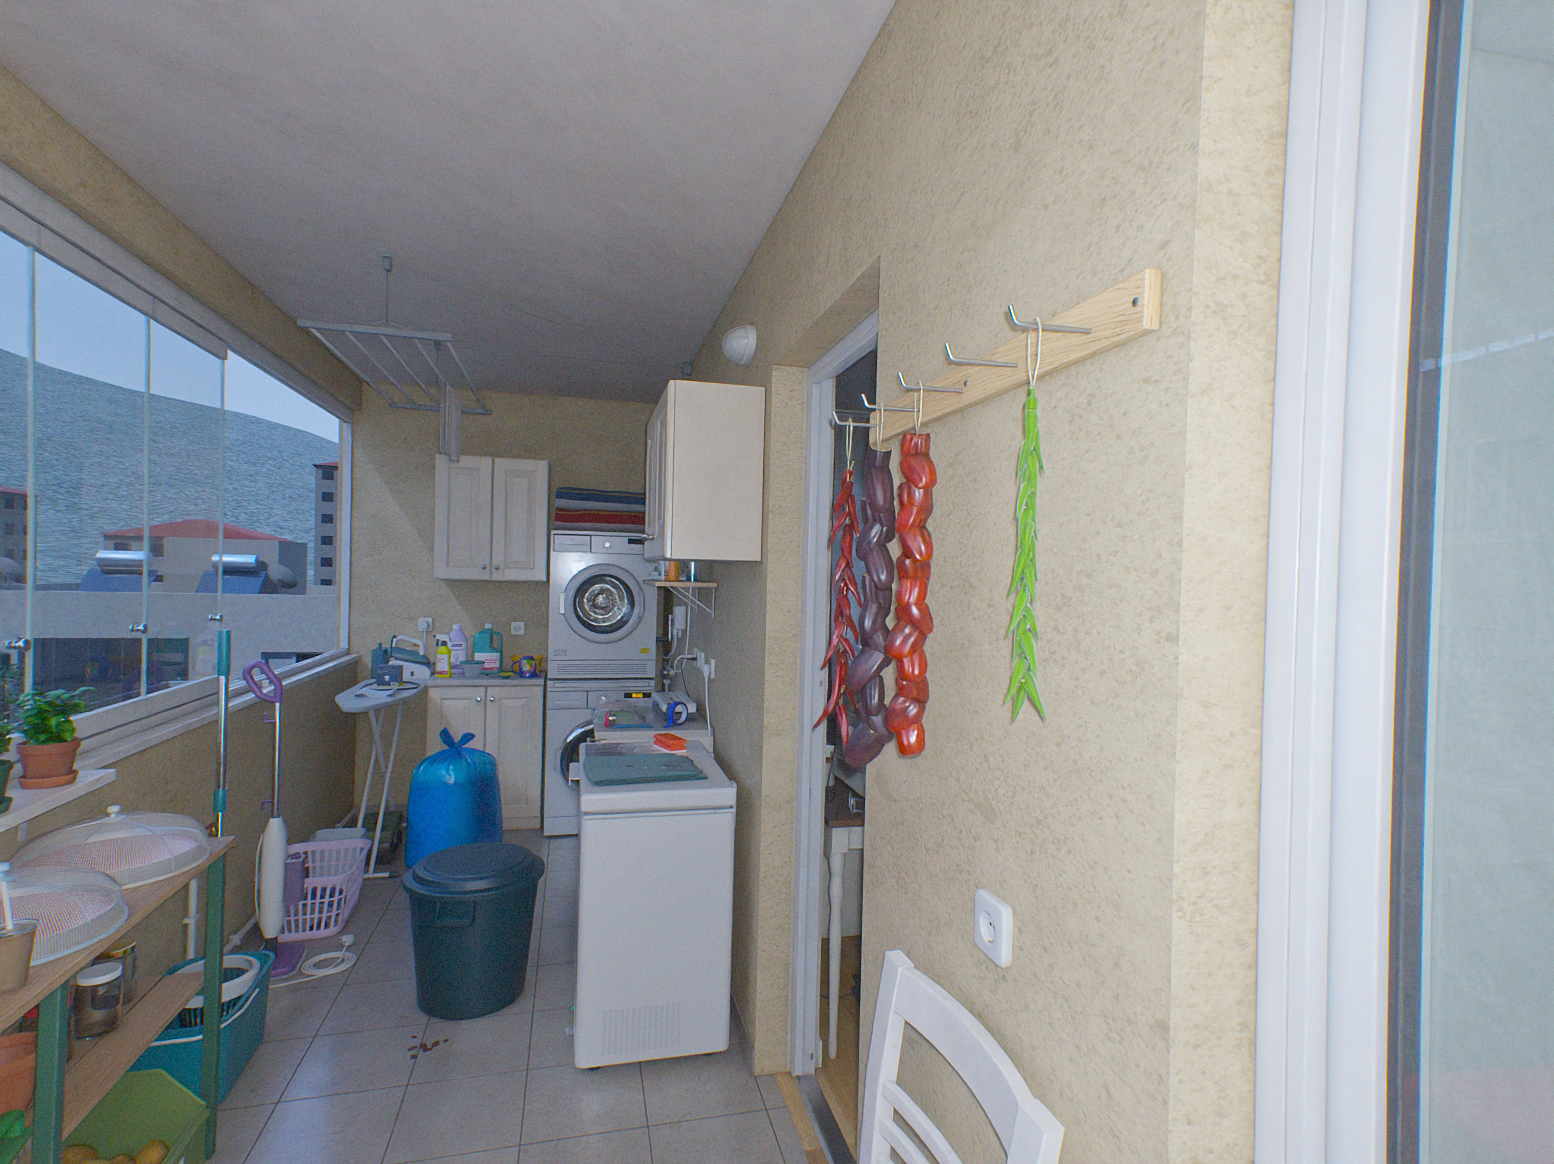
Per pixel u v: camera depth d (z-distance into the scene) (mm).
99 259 2342
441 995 2774
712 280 3056
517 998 2930
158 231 2551
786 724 2518
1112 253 911
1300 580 780
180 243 2688
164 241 2587
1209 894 810
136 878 1861
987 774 1154
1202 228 793
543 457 5160
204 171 2342
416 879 2814
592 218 2551
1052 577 1008
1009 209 1131
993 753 1139
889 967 1302
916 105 1456
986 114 1204
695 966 2546
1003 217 1147
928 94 1407
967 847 1208
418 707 5015
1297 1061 777
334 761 4510
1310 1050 770
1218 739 810
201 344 2967
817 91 1857
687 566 3493
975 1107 1174
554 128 2043
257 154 2232
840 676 1491
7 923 1409
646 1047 2515
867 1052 1590
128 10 1679
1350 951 755
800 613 2521
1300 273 790
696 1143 2218
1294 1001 781
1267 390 815
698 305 3345
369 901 3743
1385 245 737
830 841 2597
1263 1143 814
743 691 2805
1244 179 803
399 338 3969
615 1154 2171
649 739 3294
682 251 2789
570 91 1885
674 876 2525
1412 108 723
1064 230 1002
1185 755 801
